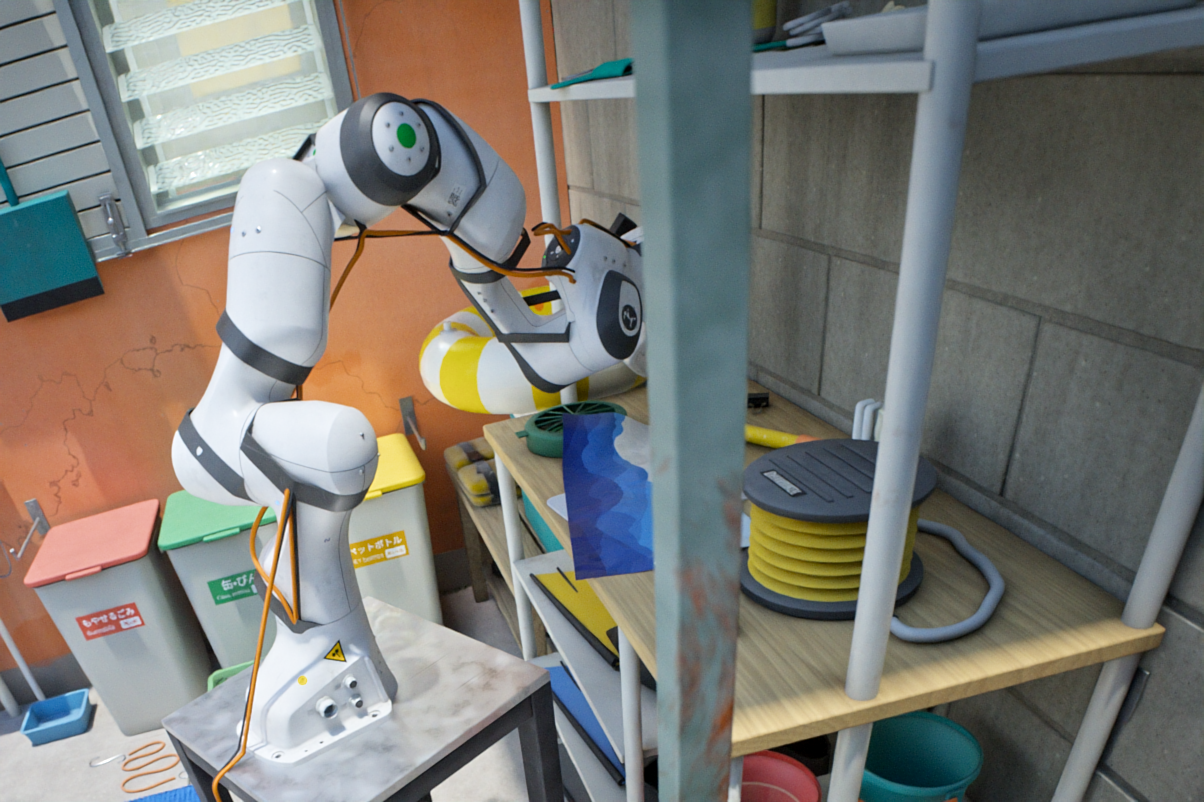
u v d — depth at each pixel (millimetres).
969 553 861
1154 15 485
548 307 1664
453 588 2640
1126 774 824
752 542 888
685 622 509
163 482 2299
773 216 1178
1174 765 762
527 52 1095
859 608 693
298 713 1049
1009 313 815
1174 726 752
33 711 2527
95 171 1794
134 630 2171
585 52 1643
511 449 1337
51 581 2037
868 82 499
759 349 1330
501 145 1908
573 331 1102
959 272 863
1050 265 748
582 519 1097
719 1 317
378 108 800
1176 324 644
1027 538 879
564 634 1369
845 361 1114
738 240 377
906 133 876
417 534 2124
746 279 388
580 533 1070
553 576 1500
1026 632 765
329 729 1085
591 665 1291
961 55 438
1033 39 460
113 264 1948
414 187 848
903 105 867
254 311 852
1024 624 774
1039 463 833
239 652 2267
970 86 451
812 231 1099
